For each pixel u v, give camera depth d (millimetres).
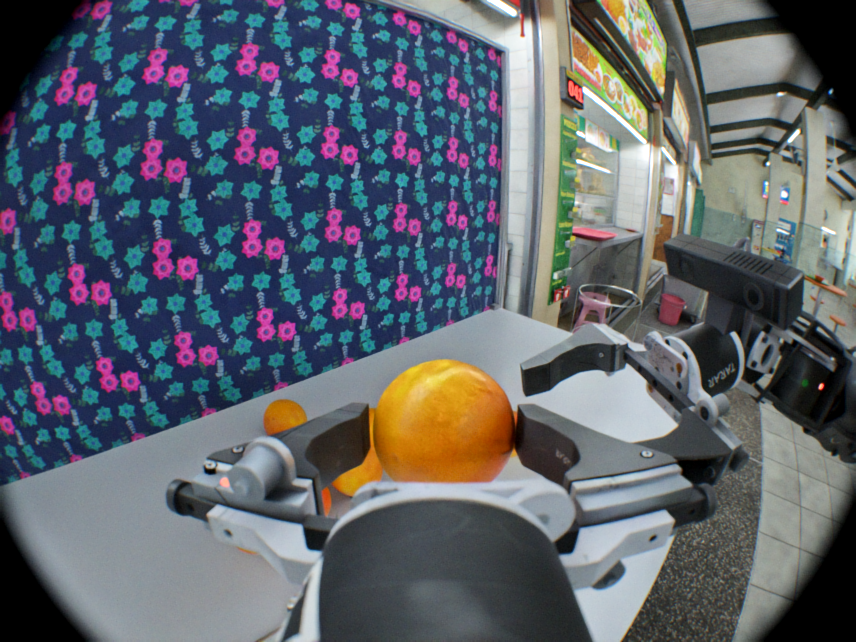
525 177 1350
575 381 680
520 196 1401
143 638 144
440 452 133
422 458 135
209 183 445
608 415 564
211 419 543
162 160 375
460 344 852
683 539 818
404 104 639
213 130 415
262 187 512
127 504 317
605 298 2483
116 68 248
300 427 127
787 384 153
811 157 2109
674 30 1931
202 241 469
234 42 367
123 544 252
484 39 686
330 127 554
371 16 500
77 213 296
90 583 168
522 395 643
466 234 898
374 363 764
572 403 609
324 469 124
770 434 1164
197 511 77
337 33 477
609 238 2291
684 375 164
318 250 628
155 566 245
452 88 704
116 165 321
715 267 161
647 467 82
